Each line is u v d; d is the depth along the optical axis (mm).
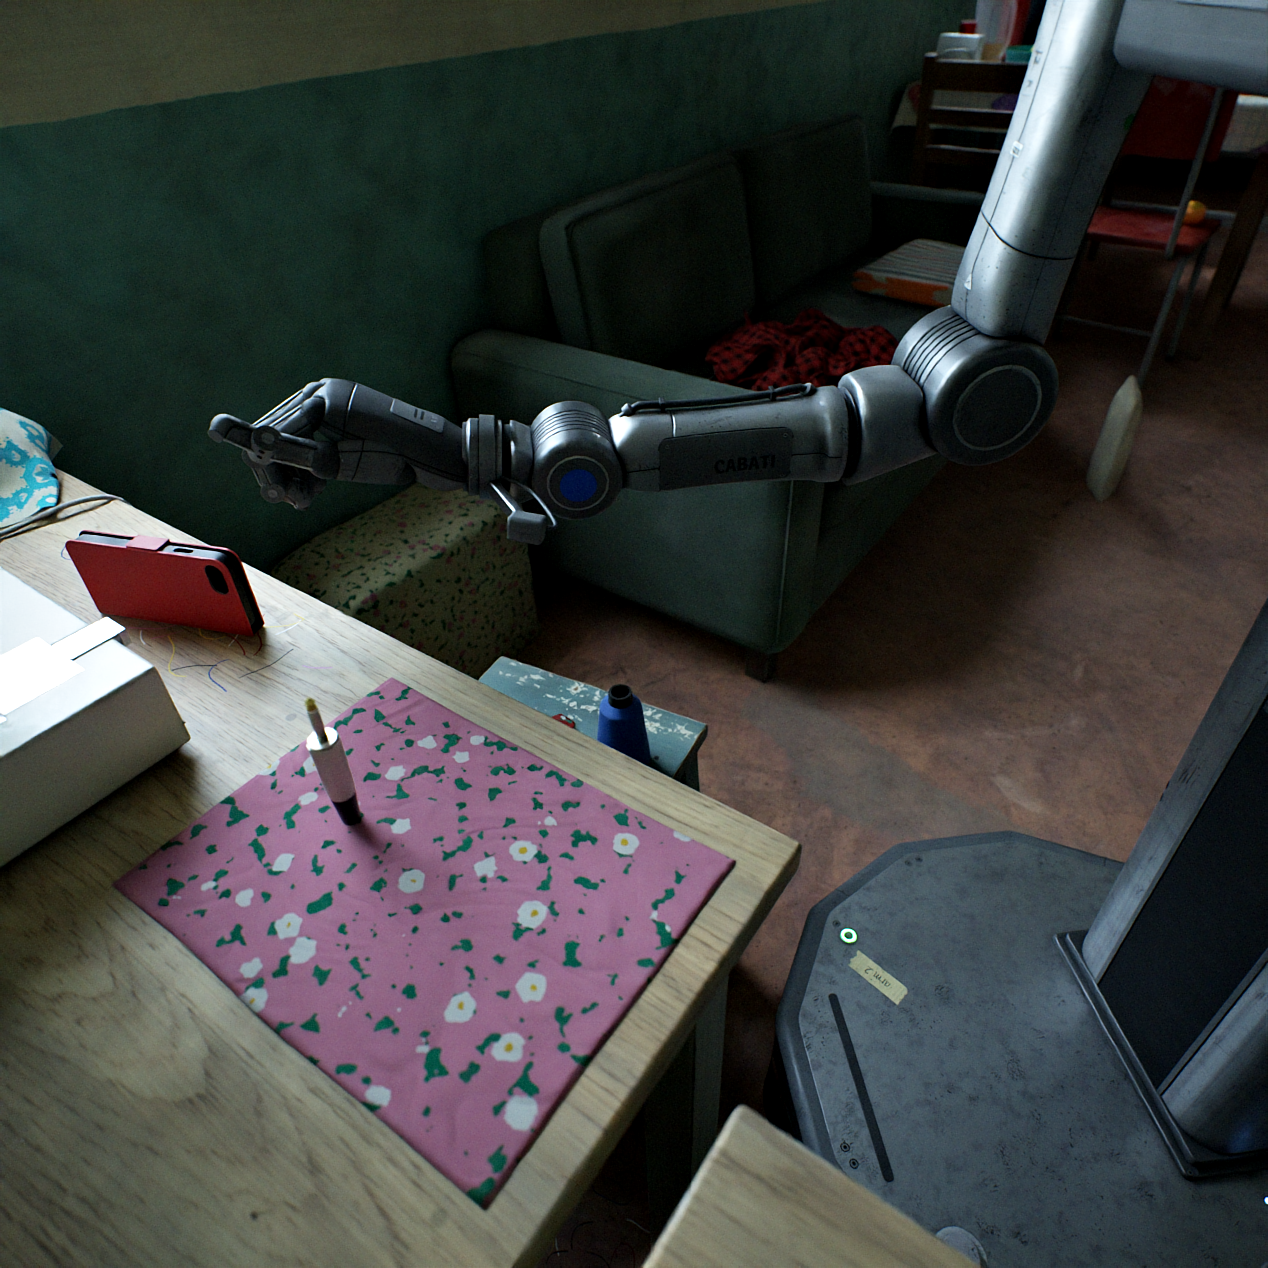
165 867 517
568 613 1940
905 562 2059
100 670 546
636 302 1725
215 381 1349
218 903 497
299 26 1268
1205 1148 811
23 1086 420
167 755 591
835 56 2570
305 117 1322
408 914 488
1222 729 721
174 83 1159
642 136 1979
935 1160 827
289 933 481
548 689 1082
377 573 1472
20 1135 403
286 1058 427
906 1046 912
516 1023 437
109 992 457
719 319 1996
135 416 1267
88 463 1236
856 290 2337
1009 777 1533
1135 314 3304
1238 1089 751
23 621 588
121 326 1209
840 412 679
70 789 529
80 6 1048
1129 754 1567
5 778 494
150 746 564
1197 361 2931
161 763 585
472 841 526
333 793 515
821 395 689
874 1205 328
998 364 644
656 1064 423
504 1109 405
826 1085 883
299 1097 413
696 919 481
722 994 566
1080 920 1021
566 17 1675
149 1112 409
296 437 607
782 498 1405
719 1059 627
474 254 1693
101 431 1235
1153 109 2325
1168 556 2049
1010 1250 769
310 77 1307
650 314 1766
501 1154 390
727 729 1644
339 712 619
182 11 1138
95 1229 372
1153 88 2298
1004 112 2517
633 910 486
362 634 688
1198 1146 813
